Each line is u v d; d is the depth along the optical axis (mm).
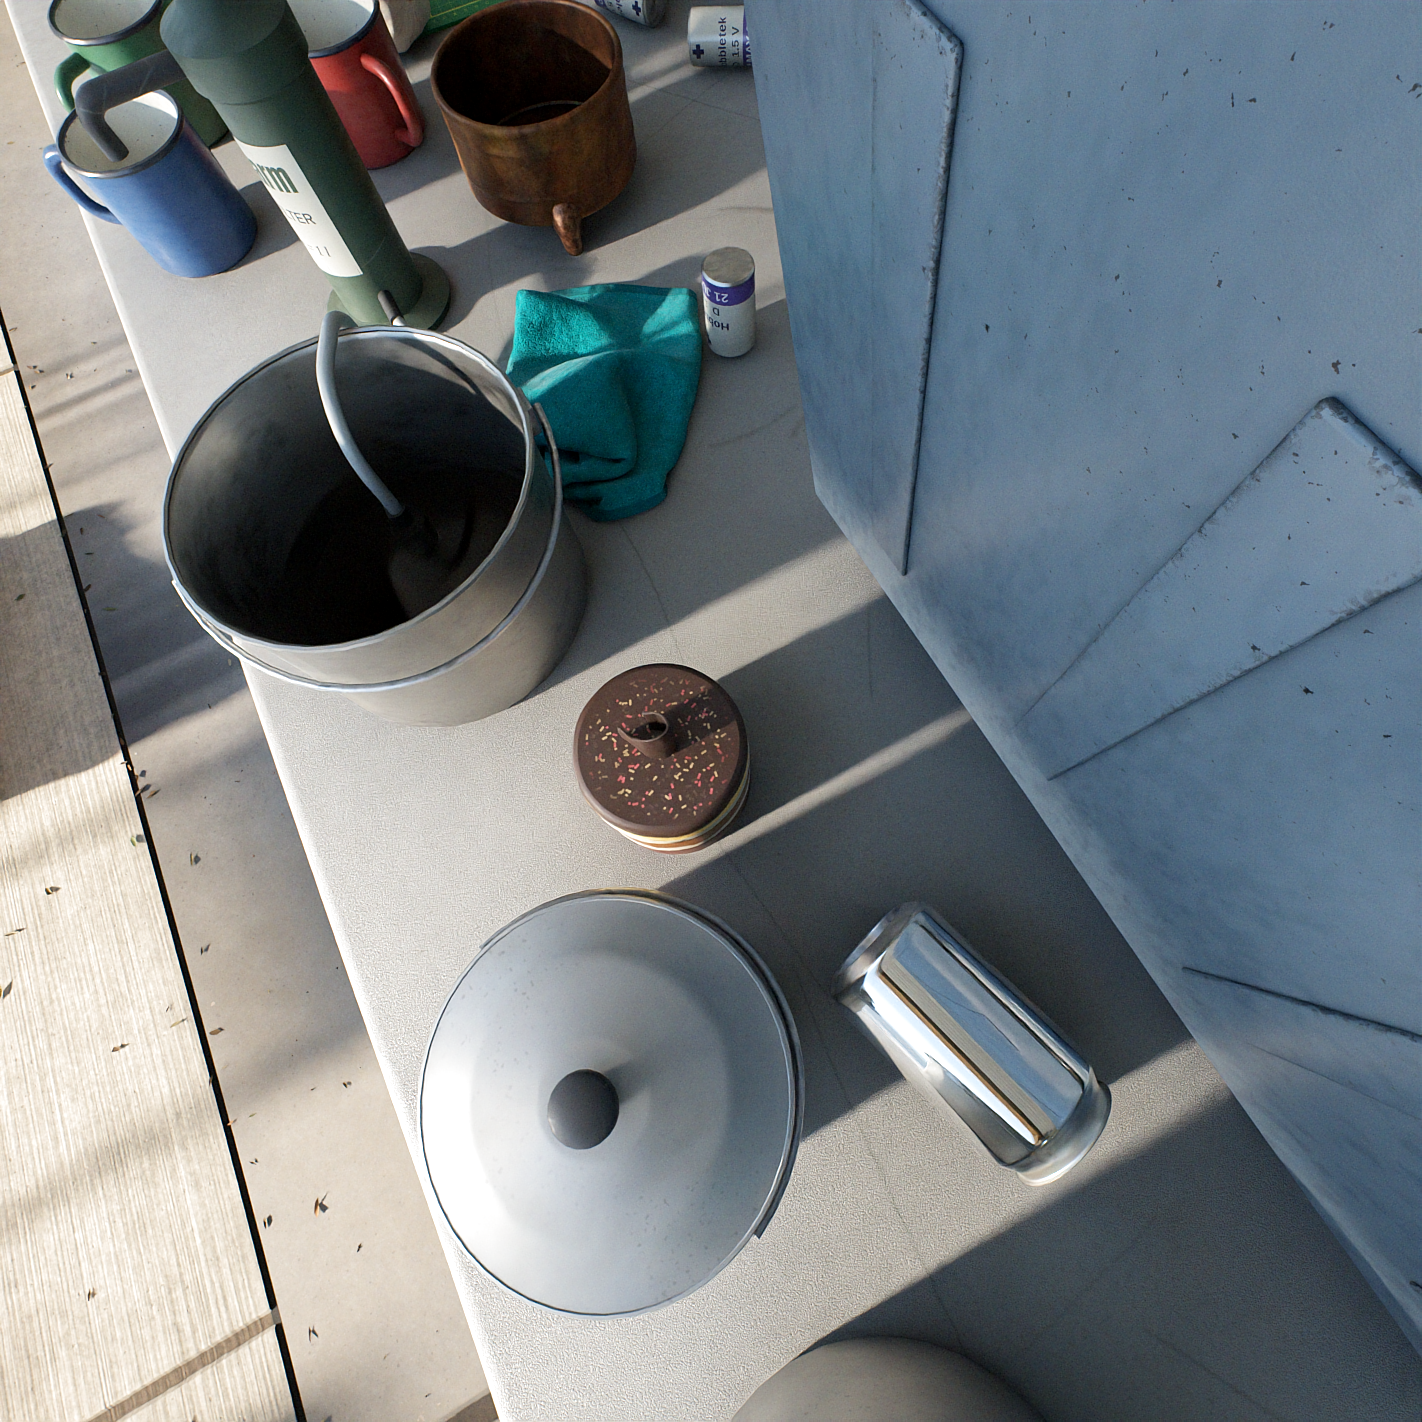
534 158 469
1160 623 141
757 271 517
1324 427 86
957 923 375
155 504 1406
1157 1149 339
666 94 580
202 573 342
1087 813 251
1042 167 106
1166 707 157
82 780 1240
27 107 1793
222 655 1295
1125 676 167
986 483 182
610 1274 259
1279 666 119
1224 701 139
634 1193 259
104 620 1334
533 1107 268
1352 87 68
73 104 540
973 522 203
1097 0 85
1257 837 156
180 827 1202
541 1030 277
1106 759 209
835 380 243
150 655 1305
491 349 512
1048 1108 289
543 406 455
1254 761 141
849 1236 337
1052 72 96
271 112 385
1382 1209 207
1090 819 252
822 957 374
